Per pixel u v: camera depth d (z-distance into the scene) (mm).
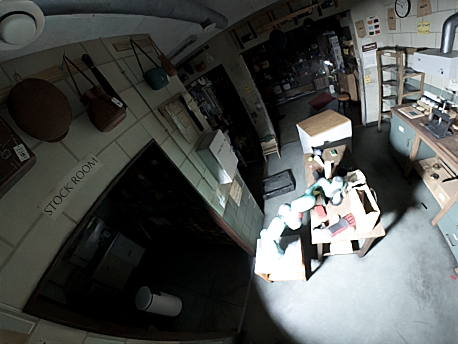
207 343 908
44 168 429
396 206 1346
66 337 307
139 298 1616
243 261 2110
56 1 167
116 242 2804
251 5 1491
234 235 1653
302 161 2946
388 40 1349
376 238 1300
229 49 2440
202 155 1327
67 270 2105
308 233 1900
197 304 1877
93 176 616
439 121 772
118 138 759
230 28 2150
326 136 2109
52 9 177
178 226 2394
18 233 305
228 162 1469
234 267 2103
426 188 1164
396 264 980
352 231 998
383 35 1340
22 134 357
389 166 1728
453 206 646
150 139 949
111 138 722
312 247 1731
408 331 543
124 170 754
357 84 2881
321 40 3738
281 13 1749
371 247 1277
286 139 3780
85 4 235
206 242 2593
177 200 1858
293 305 1340
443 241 749
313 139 2159
